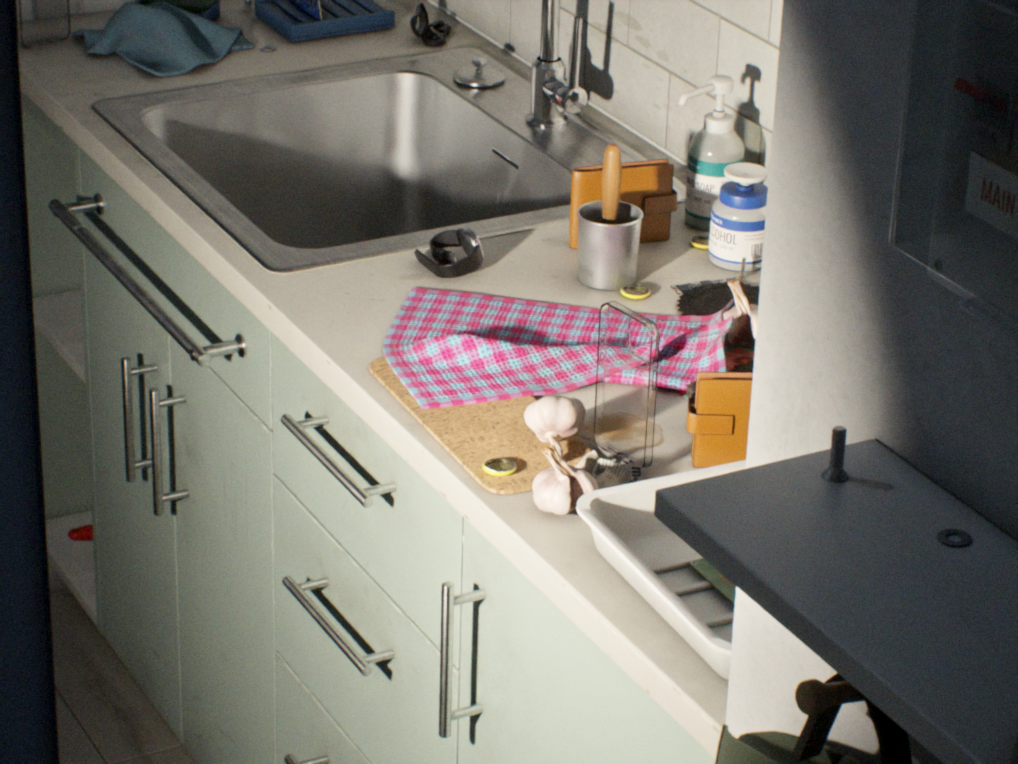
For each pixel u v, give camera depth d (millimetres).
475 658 2487
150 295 2984
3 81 172
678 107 3114
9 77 173
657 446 2468
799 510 1641
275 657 2991
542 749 2391
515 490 2374
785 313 1803
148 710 3649
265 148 3339
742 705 1961
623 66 3212
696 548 1627
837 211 1723
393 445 2514
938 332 1648
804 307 1780
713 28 3011
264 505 2923
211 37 3437
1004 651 1497
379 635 2692
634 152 3144
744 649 1942
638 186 2871
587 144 3168
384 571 2647
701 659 2132
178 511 3197
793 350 1803
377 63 3407
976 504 1647
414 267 2827
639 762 2223
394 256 2852
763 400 1851
